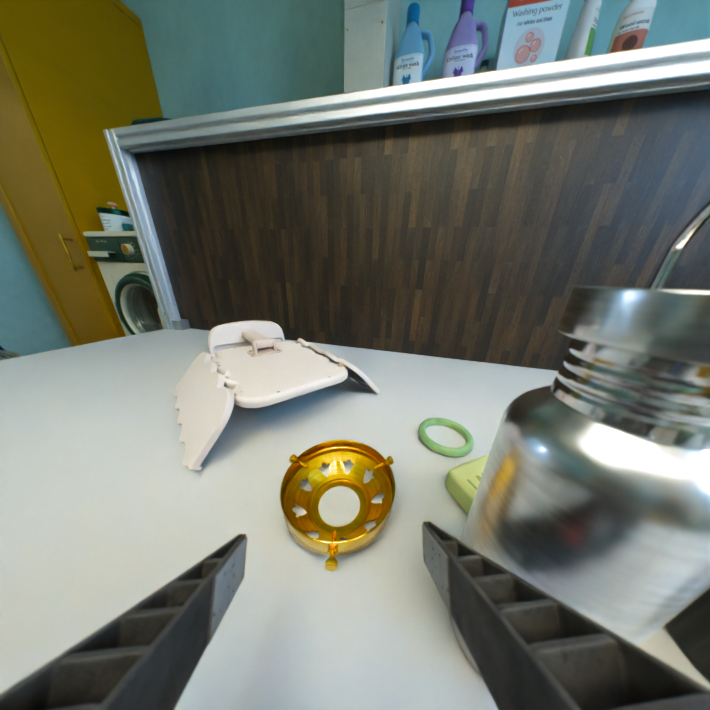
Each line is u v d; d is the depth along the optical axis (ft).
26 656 0.415
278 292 2.305
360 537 0.520
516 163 1.505
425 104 1.420
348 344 2.322
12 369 1.525
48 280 4.156
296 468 0.741
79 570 0.535
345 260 2.019
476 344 2.000
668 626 0.475
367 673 0.412
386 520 0.591
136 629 0.223
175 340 2.295
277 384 0.988
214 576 0.283
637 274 1.557
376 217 1.832
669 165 1.341
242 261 2.279
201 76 4.015
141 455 0.870
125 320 3.856
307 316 2.323
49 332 4.869
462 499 0.699
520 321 1.845
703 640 0.423
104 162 3.740
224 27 3.675
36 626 0.450
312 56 3.520
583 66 1.209
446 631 0.465
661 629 0.481
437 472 0.850
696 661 0.430
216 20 3.669
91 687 0.182
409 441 1.006
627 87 1.218
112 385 1.374
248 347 1.462
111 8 3.592
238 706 0.376
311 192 1.885
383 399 1.345
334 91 3.606
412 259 1.879
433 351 2.122
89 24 3.398
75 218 3.515
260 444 0.952
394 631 0.463
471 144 1.527
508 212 1.609
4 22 2.759
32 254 3.971
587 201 1.486
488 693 0.397
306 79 3.643
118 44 3.718
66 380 1.411
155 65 4.144
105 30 3.561
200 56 3.909
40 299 4.697
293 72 3.654
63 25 3.175
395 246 1.875
